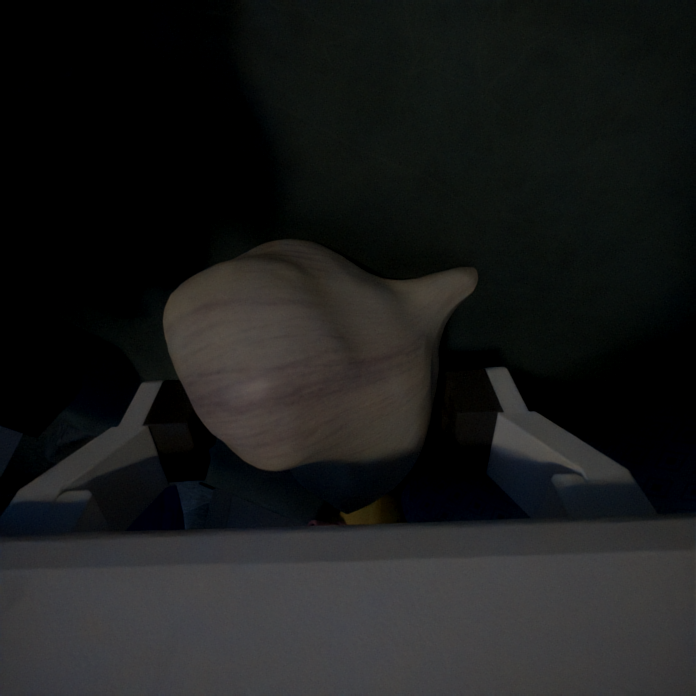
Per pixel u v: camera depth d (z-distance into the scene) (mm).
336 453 90
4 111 93
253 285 85
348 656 51
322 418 83
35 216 114
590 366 146
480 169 95
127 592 58
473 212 103
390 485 104
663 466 123
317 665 51
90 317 145
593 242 107
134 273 128
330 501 106
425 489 183
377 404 90
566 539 62
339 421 86
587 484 77
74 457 89
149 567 61
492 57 78
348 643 52
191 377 83
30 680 51
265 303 83
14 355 127
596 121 85
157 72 85
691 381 148
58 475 85
